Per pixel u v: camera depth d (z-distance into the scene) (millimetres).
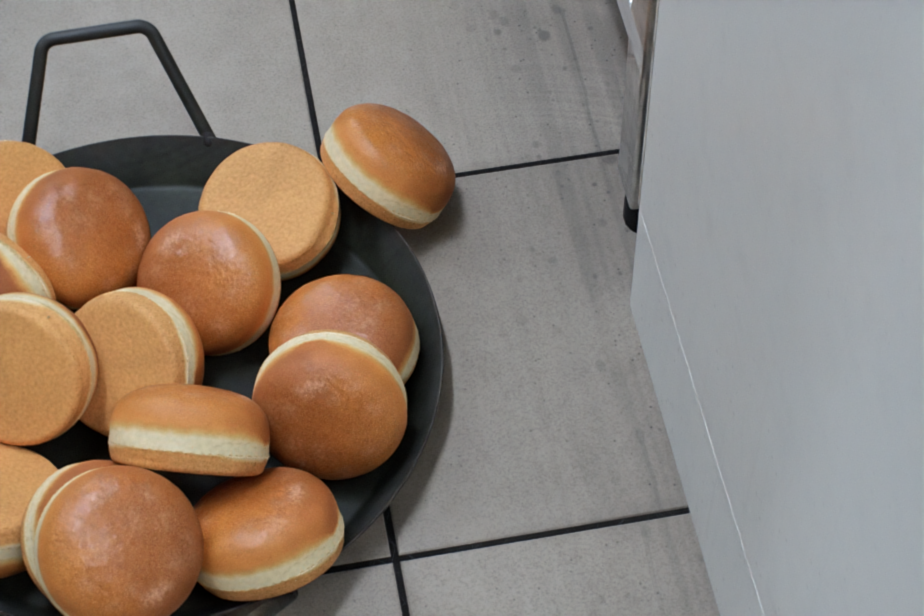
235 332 1298
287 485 1202
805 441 955
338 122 1363
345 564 1252
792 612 1036
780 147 917
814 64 842
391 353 1281
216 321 1294
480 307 1368
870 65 768
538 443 1302
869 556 877
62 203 1312
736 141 997
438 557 1253
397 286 1364
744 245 1015
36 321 1225
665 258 1220
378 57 1509
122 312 1263
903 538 822
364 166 1339
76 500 1125
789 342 956
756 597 1116
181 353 1256
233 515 1184
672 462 1293
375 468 1290
